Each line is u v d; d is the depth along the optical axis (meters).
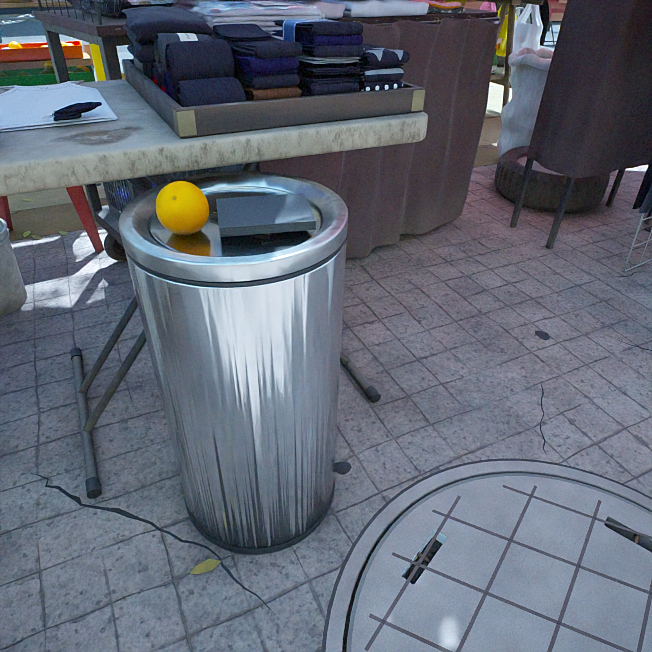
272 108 0.734
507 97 3.474
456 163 1.864
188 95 0.693
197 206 0.597
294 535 0.907
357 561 0.899
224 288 0.563
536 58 2.301
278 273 0.568
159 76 0.816
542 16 5.340
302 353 0.662
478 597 0.851
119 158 0.660
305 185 0.743
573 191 2.115
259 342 0.616
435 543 0.962
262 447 0.733
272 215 0.629
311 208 0.714
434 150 1.718
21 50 2.587
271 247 0.614
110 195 1.570
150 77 0.916
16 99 0.855
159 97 0.754
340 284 0.680
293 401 0.703
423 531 0.950
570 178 1.749
